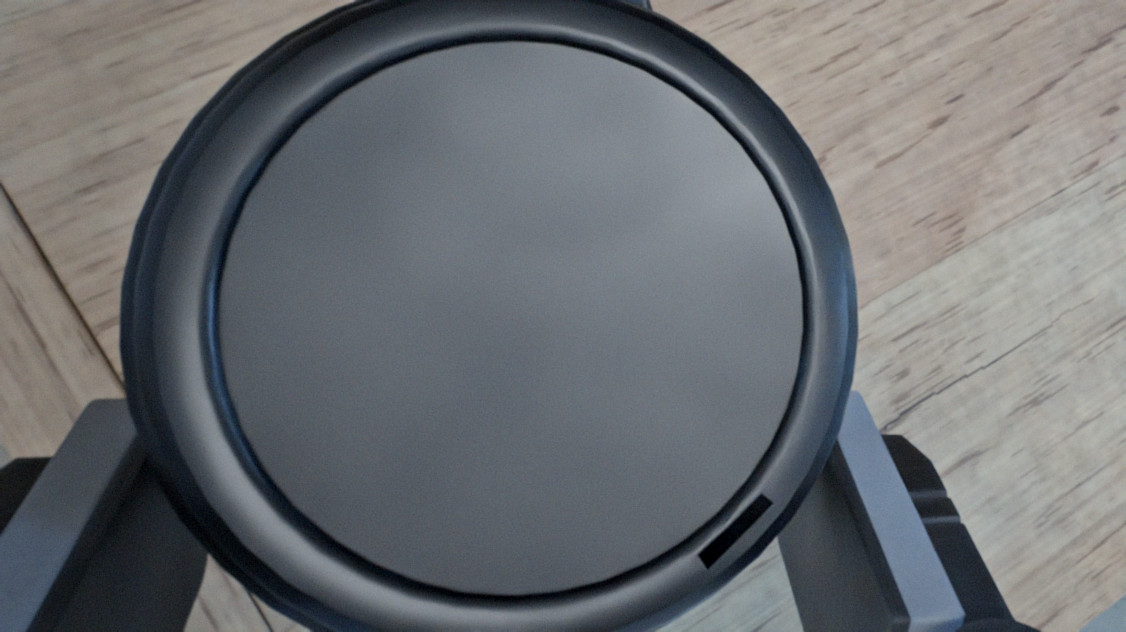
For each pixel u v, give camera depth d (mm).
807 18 210
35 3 162
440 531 81
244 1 173
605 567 85
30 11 162
